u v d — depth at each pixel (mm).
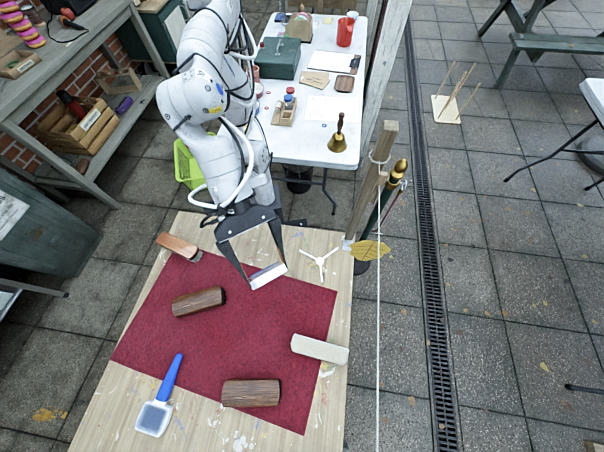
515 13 2458
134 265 1673
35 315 1528
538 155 2075
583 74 2605
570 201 1850
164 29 2053
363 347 1408
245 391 642
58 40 1445
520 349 1387
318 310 779
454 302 1516
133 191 1977
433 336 1509
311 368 703
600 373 1325
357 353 1394
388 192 928
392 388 1311
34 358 1413
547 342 1401
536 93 2469
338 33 1517
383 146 479
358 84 1381
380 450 1192
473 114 2339
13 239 1246
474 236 1728
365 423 1243
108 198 1781
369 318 1482
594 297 1514
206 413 662
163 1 2001
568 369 1337
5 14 1269
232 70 586
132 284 1611
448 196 1894
